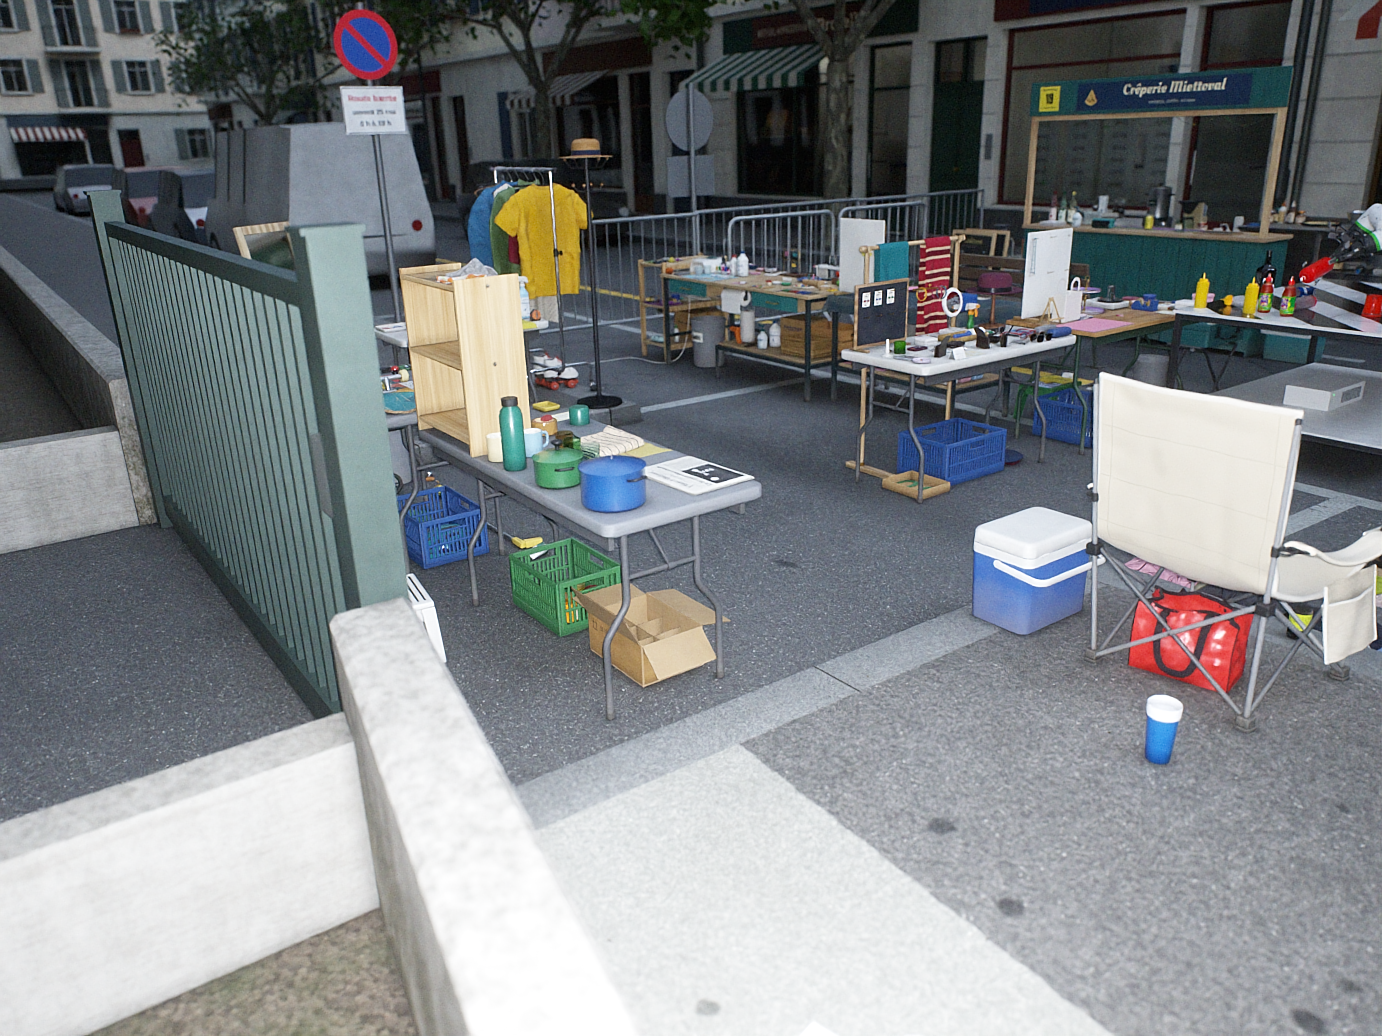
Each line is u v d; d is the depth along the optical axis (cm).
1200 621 304.8
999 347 537.4
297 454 294.6
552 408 431.0
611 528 302.8
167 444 487.5
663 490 330.5
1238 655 320.4
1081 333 573.5
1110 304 632.8
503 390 371.6
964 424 592.9
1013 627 364.4
